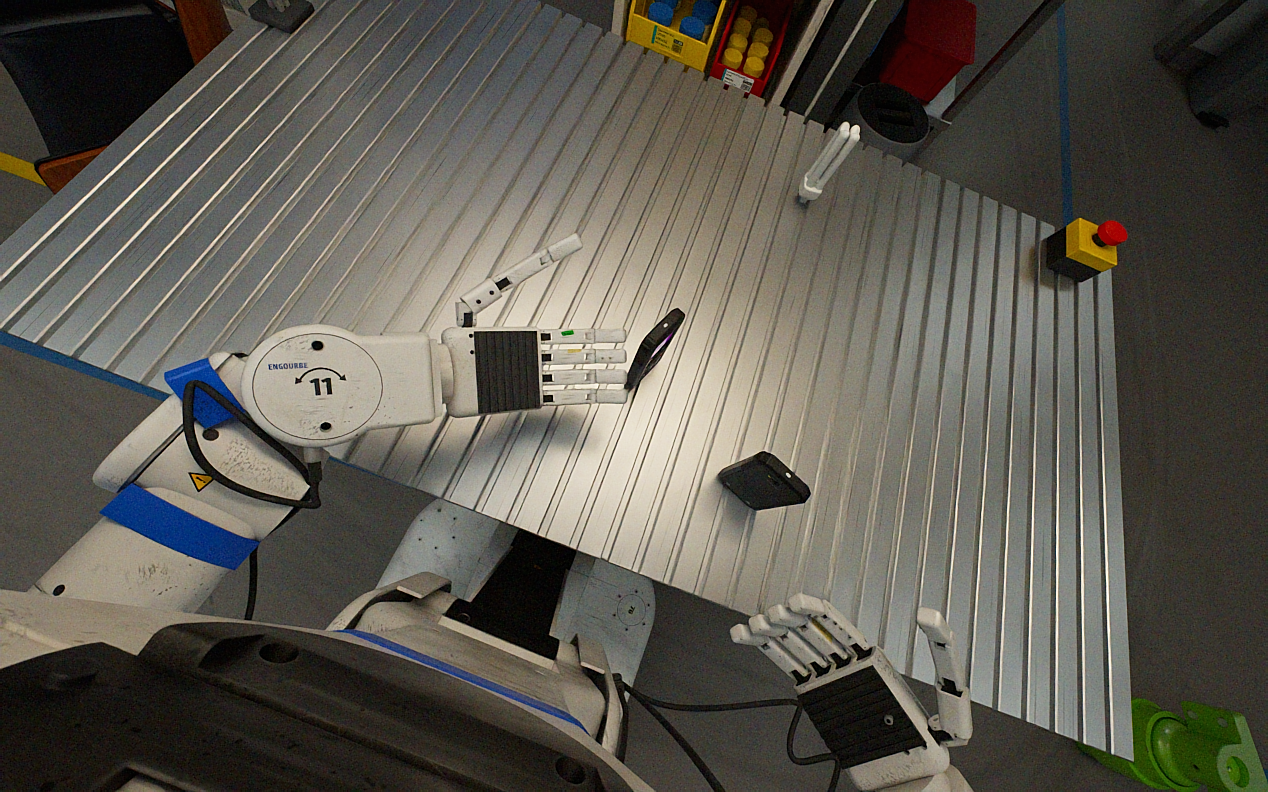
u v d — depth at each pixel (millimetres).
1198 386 1867
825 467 586
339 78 645
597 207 651
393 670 115
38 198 1310
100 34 994
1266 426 1862
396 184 607
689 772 1143
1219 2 2388
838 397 623
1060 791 1280
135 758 62
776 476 436
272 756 71
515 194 634
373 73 658
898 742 339
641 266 633
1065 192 2111
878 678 347
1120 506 644
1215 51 2534
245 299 526
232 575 1109
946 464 617
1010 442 648
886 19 934
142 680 75
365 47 670
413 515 1218
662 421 567
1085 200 2119
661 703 396
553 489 519
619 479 535
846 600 536
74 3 969
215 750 68
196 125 584
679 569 515
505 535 831
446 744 92
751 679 1234
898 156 1463
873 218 743
